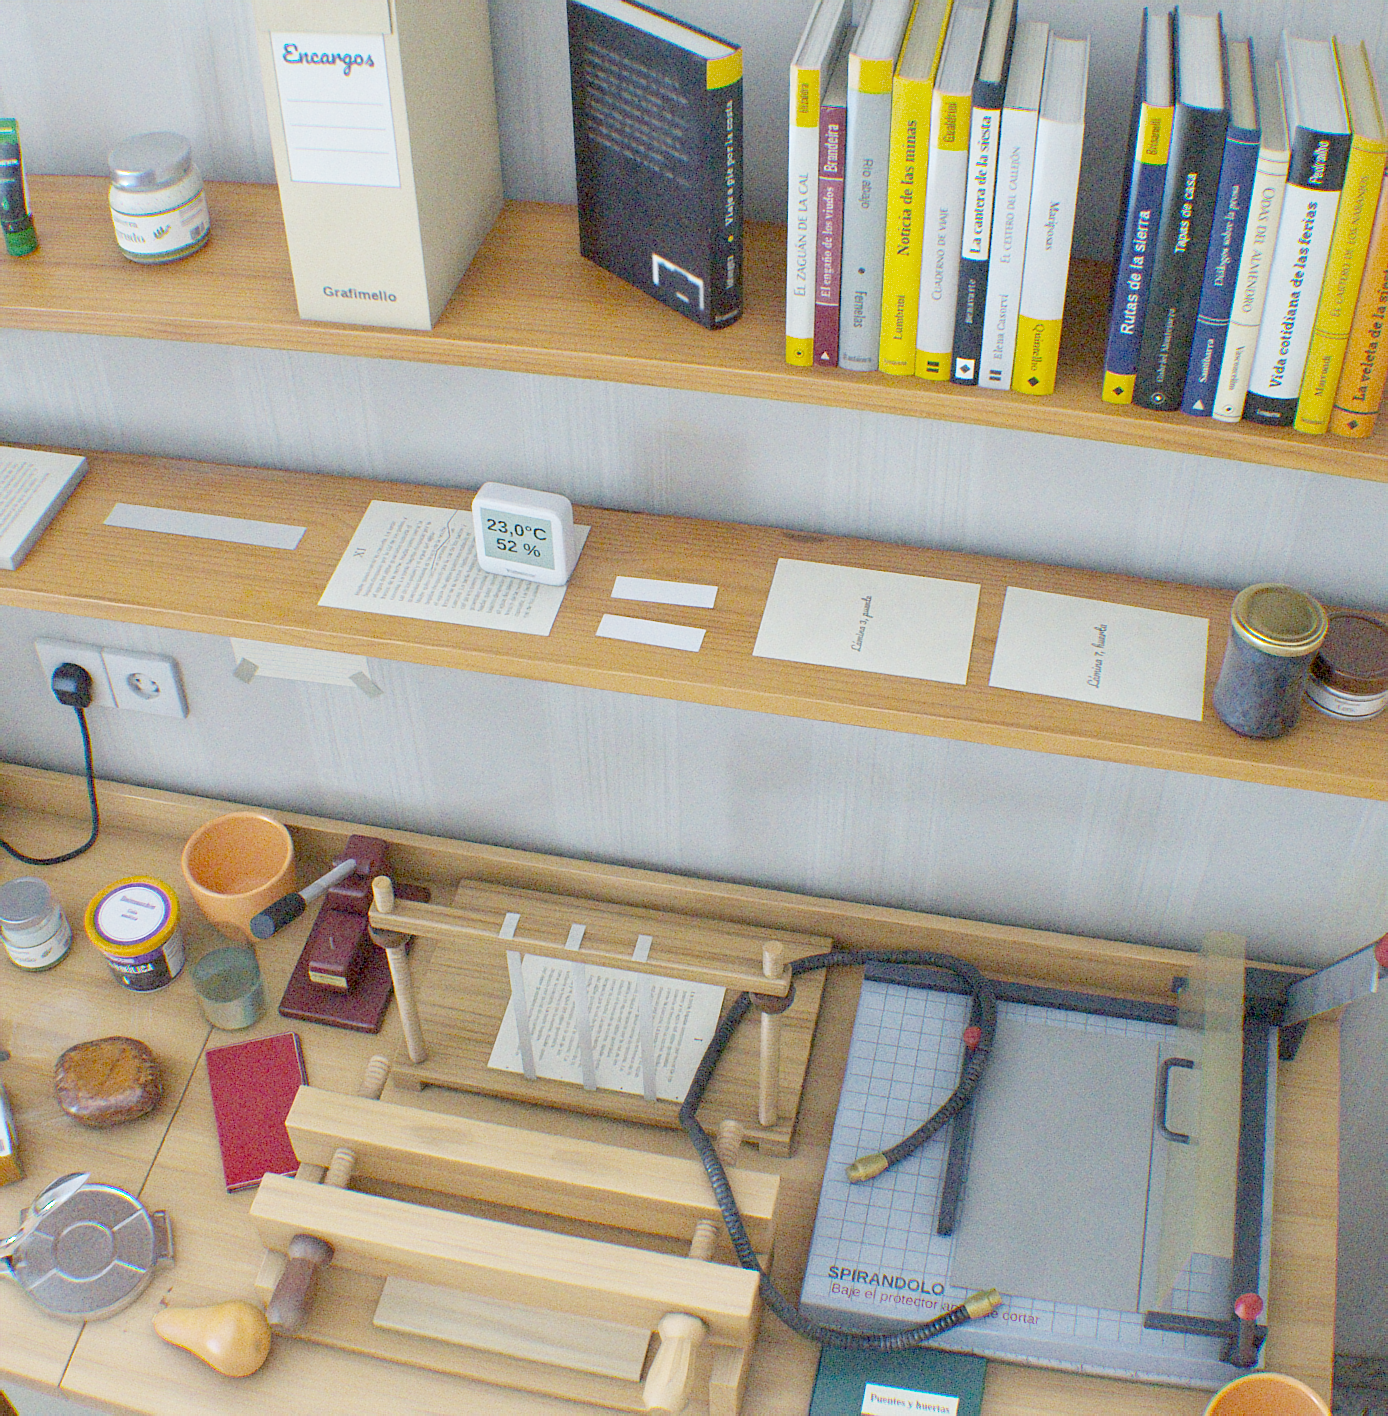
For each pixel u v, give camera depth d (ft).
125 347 5.371
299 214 4.107
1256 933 6.064
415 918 5.433
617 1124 5.956
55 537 5.330
